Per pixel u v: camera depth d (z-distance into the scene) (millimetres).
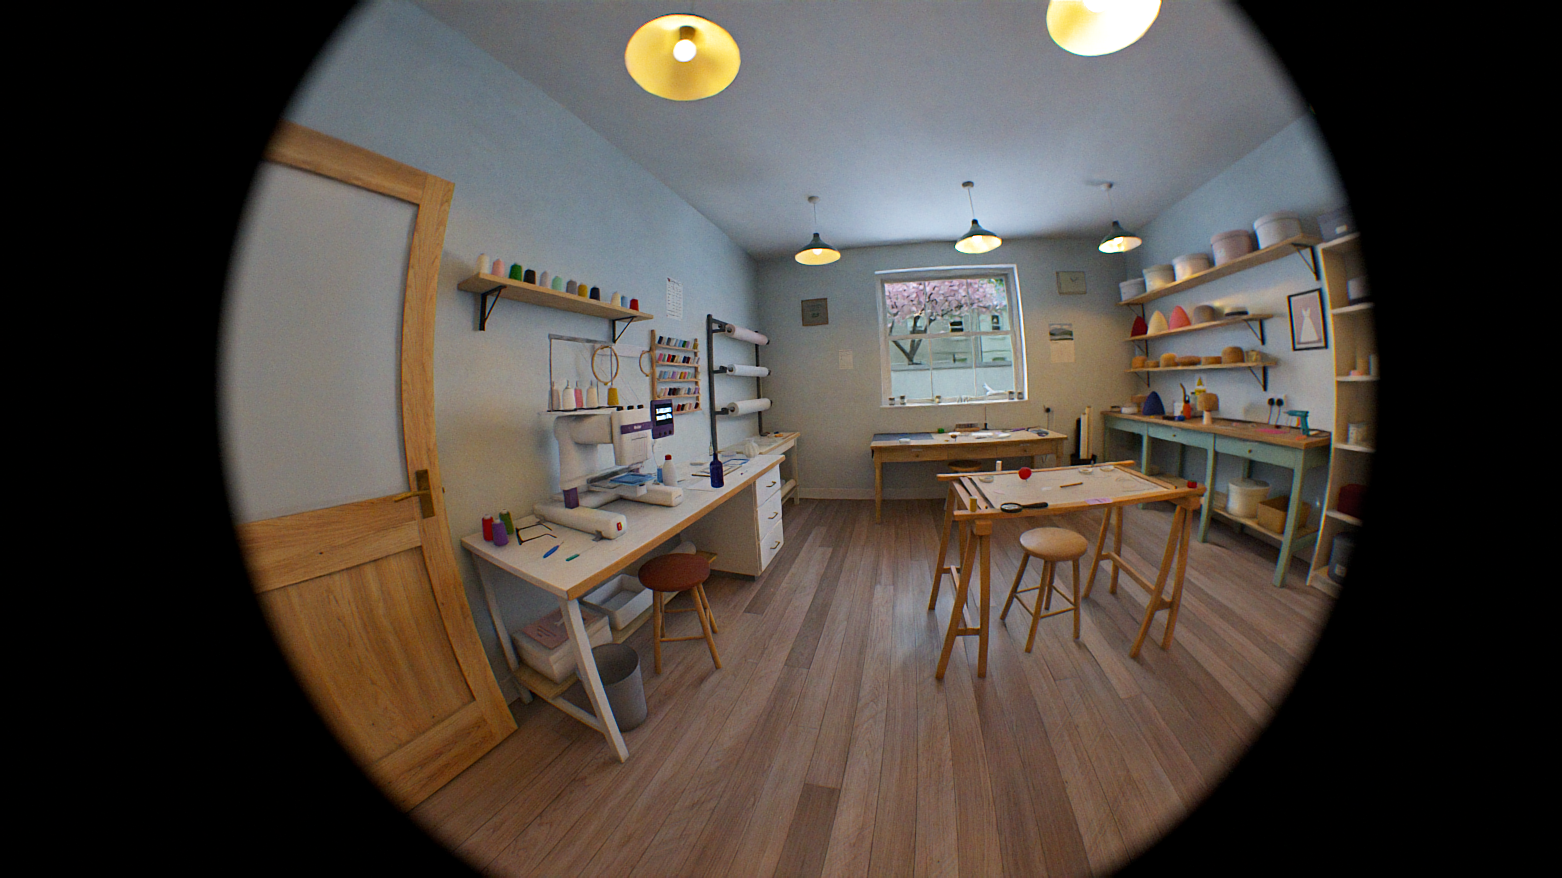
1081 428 2944
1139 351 2885
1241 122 881
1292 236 837
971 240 2459
